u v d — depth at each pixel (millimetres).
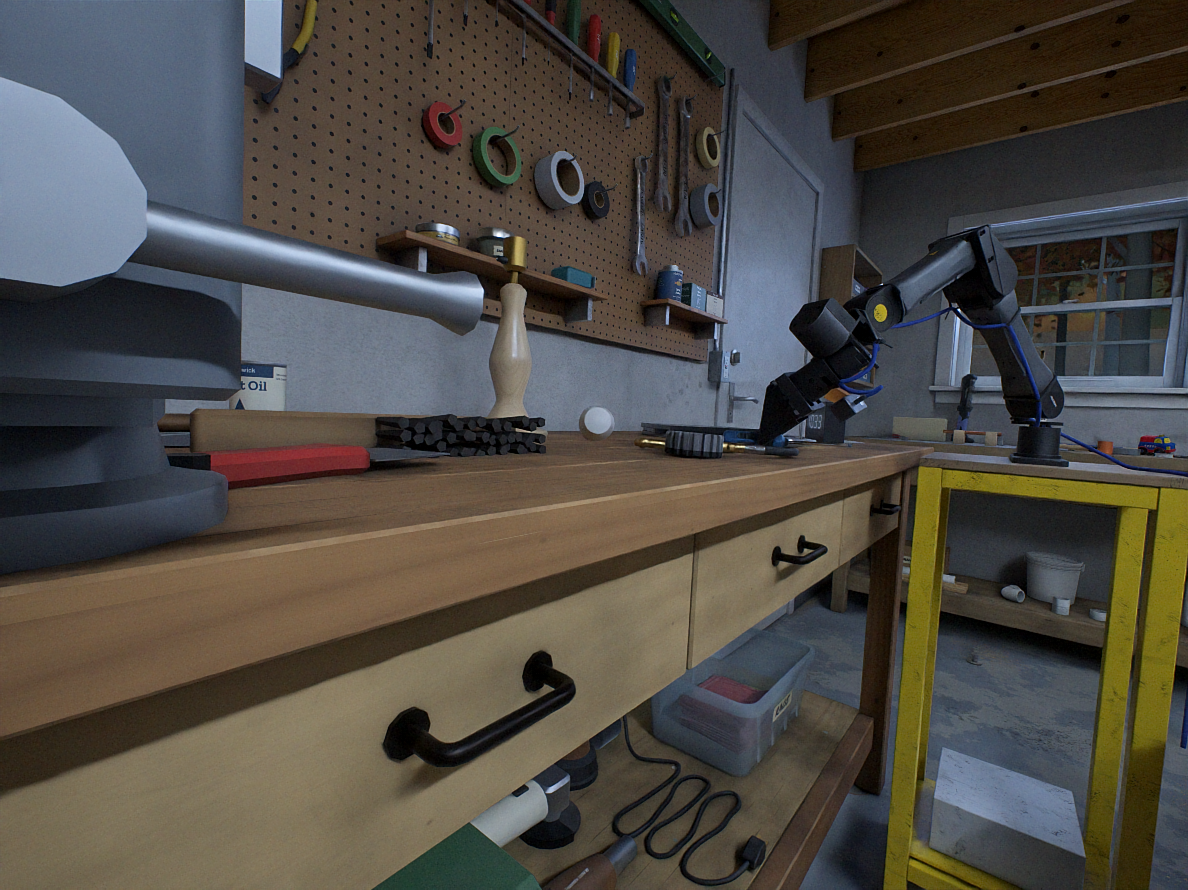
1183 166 2330
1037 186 2636
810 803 1066
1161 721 804
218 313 121
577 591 389
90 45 102
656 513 372
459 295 141
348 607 206
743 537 612
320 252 116
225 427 430
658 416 1617
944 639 2437
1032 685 2037
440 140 928
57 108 78
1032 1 1841
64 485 170
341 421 496
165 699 204
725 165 1804
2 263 75
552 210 1179
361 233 858
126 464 190
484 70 1015
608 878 818
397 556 221
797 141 2303
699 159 1643
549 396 1249
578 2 1133
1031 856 938
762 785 1111
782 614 2610
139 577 156
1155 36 1942
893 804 1017
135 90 107
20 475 162
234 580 175
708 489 430
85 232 81
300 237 788
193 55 114
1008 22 1882
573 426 1322
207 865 219
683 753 1203
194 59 114
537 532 283
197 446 419
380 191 876
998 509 2750
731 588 597
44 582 143
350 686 261
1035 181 2641
